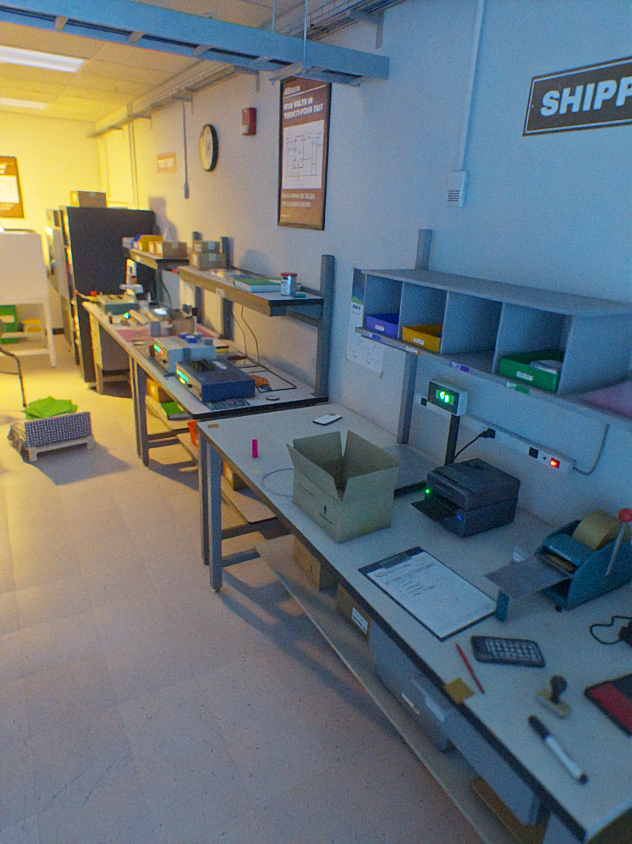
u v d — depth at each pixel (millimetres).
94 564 2986
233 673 2335
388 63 2228
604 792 980
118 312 4807
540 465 1851
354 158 2517
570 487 1762
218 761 1966
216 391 2777
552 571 1407
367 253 2527
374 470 1798
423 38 2054
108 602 2710
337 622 2362
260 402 2838
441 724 1270
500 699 1156
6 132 6890
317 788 1891
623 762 1036
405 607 1405
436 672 1215
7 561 2977
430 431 2313
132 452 4335
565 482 1776
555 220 1683
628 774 1015
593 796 973
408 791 1897
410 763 1993
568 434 1742
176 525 3383
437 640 1306
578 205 1613
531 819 1089
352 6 2194
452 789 1702
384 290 2107
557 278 1703
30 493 3666
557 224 1679
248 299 2887
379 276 1964
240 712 2158
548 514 1850
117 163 6555
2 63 4311
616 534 1473
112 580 2867
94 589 2795
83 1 1689
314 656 2444
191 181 4431
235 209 3752
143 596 2762
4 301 5915
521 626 1365
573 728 1099
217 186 3974
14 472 3932
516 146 1768
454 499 1710
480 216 1931
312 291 2887
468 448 2133
